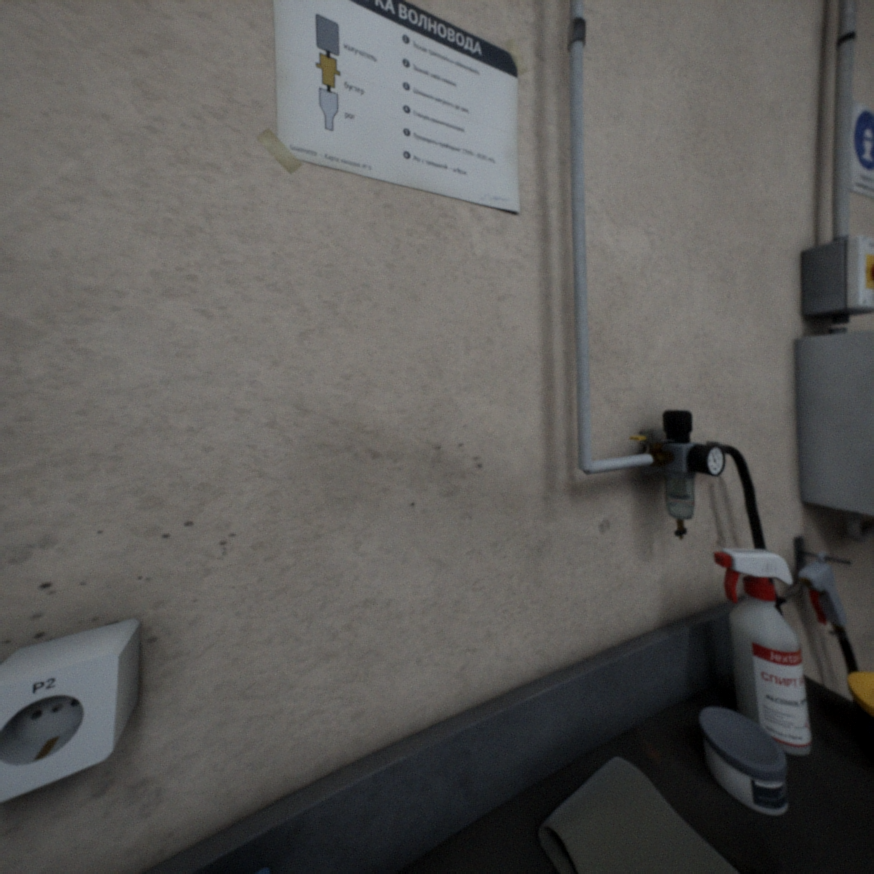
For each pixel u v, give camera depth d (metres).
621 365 0.583
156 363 0.333
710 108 0.687
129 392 0.325
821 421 0.765
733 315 0.712
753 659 0.529
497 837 0.420
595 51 0.569
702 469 0.519
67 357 0.310
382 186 0.425
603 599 0.557
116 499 0.321
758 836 0.429
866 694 0.525
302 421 0.384
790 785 0.480
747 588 0.548
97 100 0.323
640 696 0.550
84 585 0.312
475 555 0.467
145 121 0.335
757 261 0.748
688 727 0.546
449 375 0.456
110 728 0.284
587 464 0.479
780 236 0.783
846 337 0.733
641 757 0.503
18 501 0.298
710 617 0.628
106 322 0.320
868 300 0.751
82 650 0.289
